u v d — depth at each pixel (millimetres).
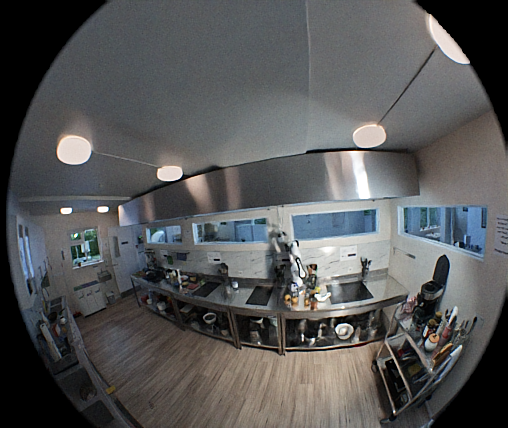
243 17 153
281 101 555
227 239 5797
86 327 1035
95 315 1549
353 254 1940
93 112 226
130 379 703
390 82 318
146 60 189
